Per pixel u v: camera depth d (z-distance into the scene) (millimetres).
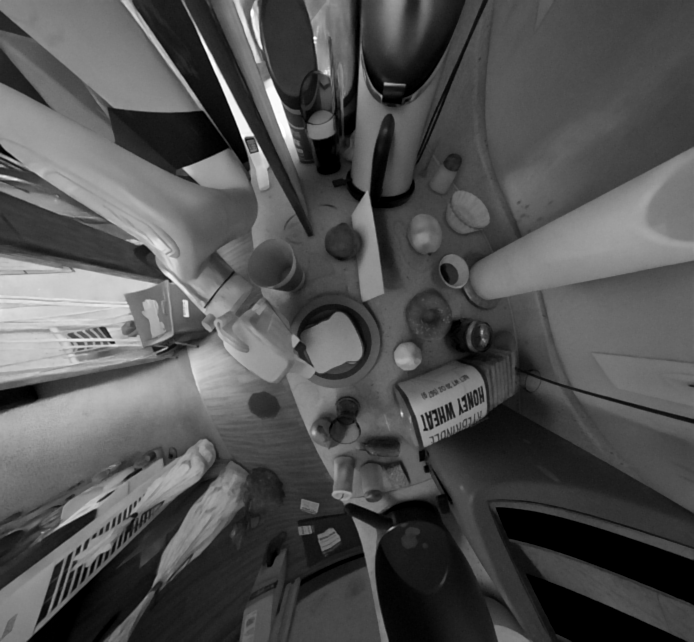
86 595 1360
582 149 190
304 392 363
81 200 81
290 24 225
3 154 1179
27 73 930
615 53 185
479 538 165
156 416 1361
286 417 1292
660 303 179
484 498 162
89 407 1382
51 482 1382
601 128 184
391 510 354
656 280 177
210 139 114
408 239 355
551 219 208
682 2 172
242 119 373
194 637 1326
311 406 362
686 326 178
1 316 1400
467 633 308
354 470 359
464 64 264
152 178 79
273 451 1299
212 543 1329
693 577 165
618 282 187
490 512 162
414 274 355
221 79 375
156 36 892
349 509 255
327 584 1223
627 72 180
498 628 325
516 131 225
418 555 333
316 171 363
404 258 355
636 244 117
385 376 357
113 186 73
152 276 1147
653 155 171
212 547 1329
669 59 171
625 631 167
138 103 113
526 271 174
